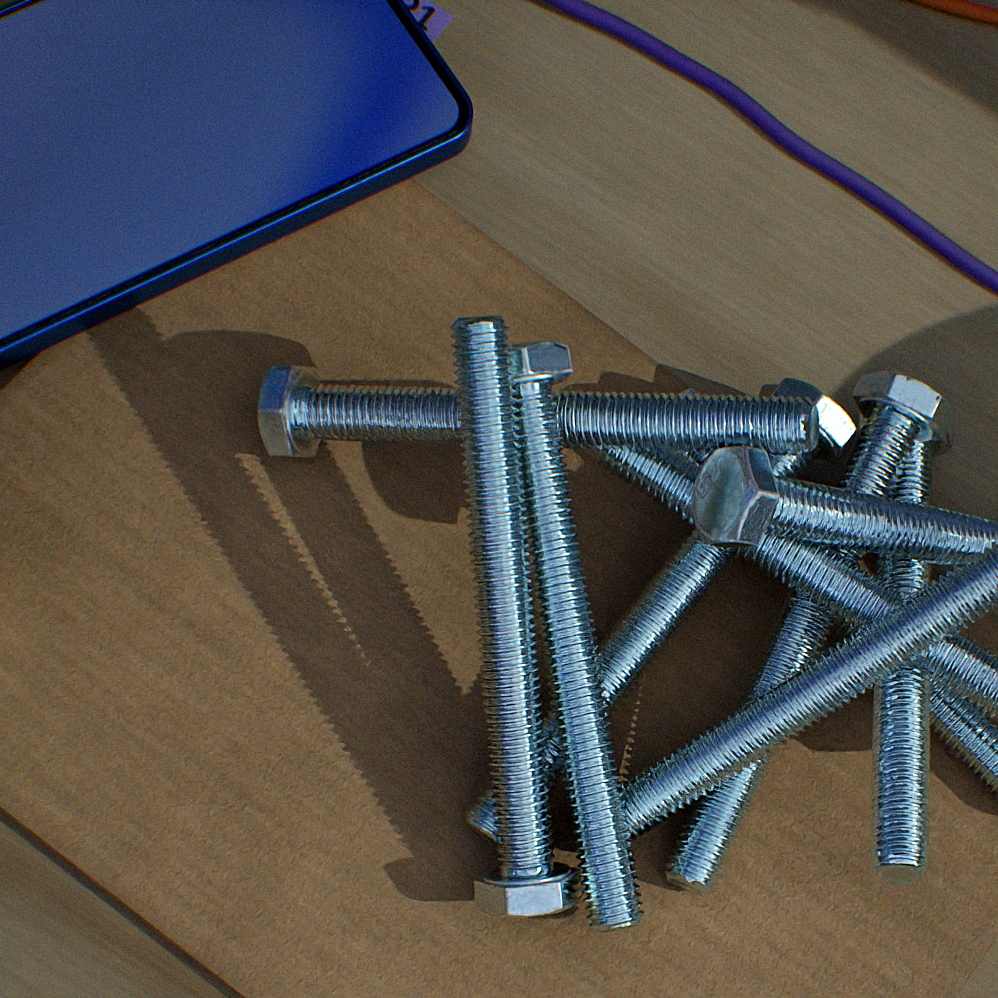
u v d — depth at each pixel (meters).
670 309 0.538
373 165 0.522
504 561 0.457
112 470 0.498
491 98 0.548
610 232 0.542
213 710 0.486
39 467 0.496
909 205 0.558
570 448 0.518
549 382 0.469
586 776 0.467
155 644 0.488
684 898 0.490
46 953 0.469
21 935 0.469
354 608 0.498
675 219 0.546
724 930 0.489
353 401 0.489
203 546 0.497
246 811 0.480
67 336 0.504
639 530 0.515
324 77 0.527
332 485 0.506
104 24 0.524
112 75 0.520
